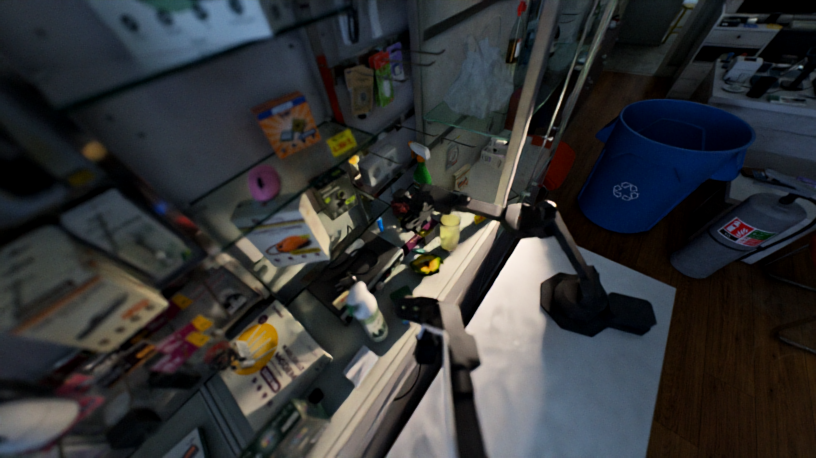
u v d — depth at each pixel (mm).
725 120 1545
